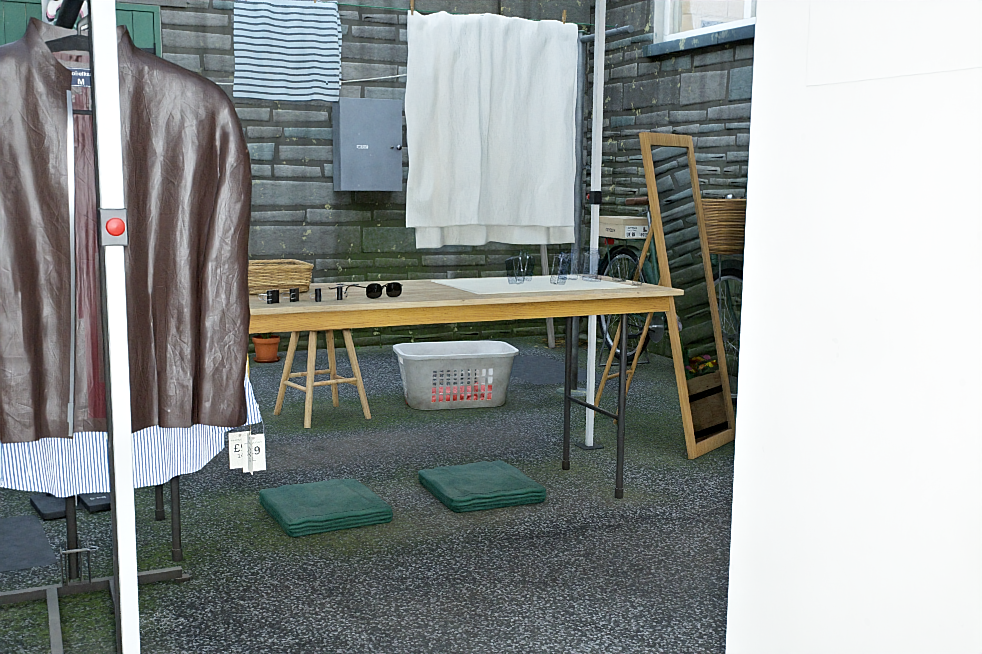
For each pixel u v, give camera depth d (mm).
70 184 1677
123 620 1555
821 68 910
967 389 789
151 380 1816
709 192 5860
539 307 3240
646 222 5849
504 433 4425
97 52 1428
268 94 4014
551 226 4601
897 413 854
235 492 3568
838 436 917
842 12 884
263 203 6224
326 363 6023
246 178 1800
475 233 4485
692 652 2401
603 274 6239
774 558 1005
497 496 3412
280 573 2848
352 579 2811
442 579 2817
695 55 5925
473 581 2806
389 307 2988
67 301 1717
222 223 1788
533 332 7127
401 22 6427
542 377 5668
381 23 6382
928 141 811
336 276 6486
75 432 1769
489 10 6663
